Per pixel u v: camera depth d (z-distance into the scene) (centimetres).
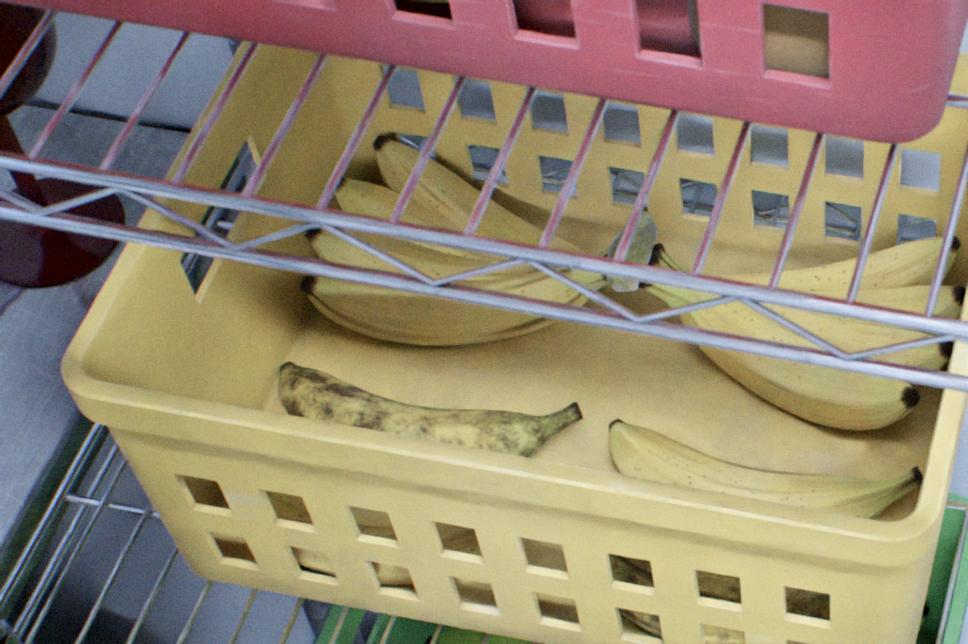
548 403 105.6
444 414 101.2
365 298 103.4
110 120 124.1
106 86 124.1
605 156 108.4
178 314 94.1
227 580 98.7
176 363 94.7
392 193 108.1
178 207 92.5
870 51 60.2
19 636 100.8
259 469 88.4
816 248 110.8
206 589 99.2
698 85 63.1
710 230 61.5
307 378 102.7
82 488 168.7
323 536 92.5
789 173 106.4
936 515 81.9
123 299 88.8
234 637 97.6
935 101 62.5
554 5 66.8
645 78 63.3
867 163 104.6
